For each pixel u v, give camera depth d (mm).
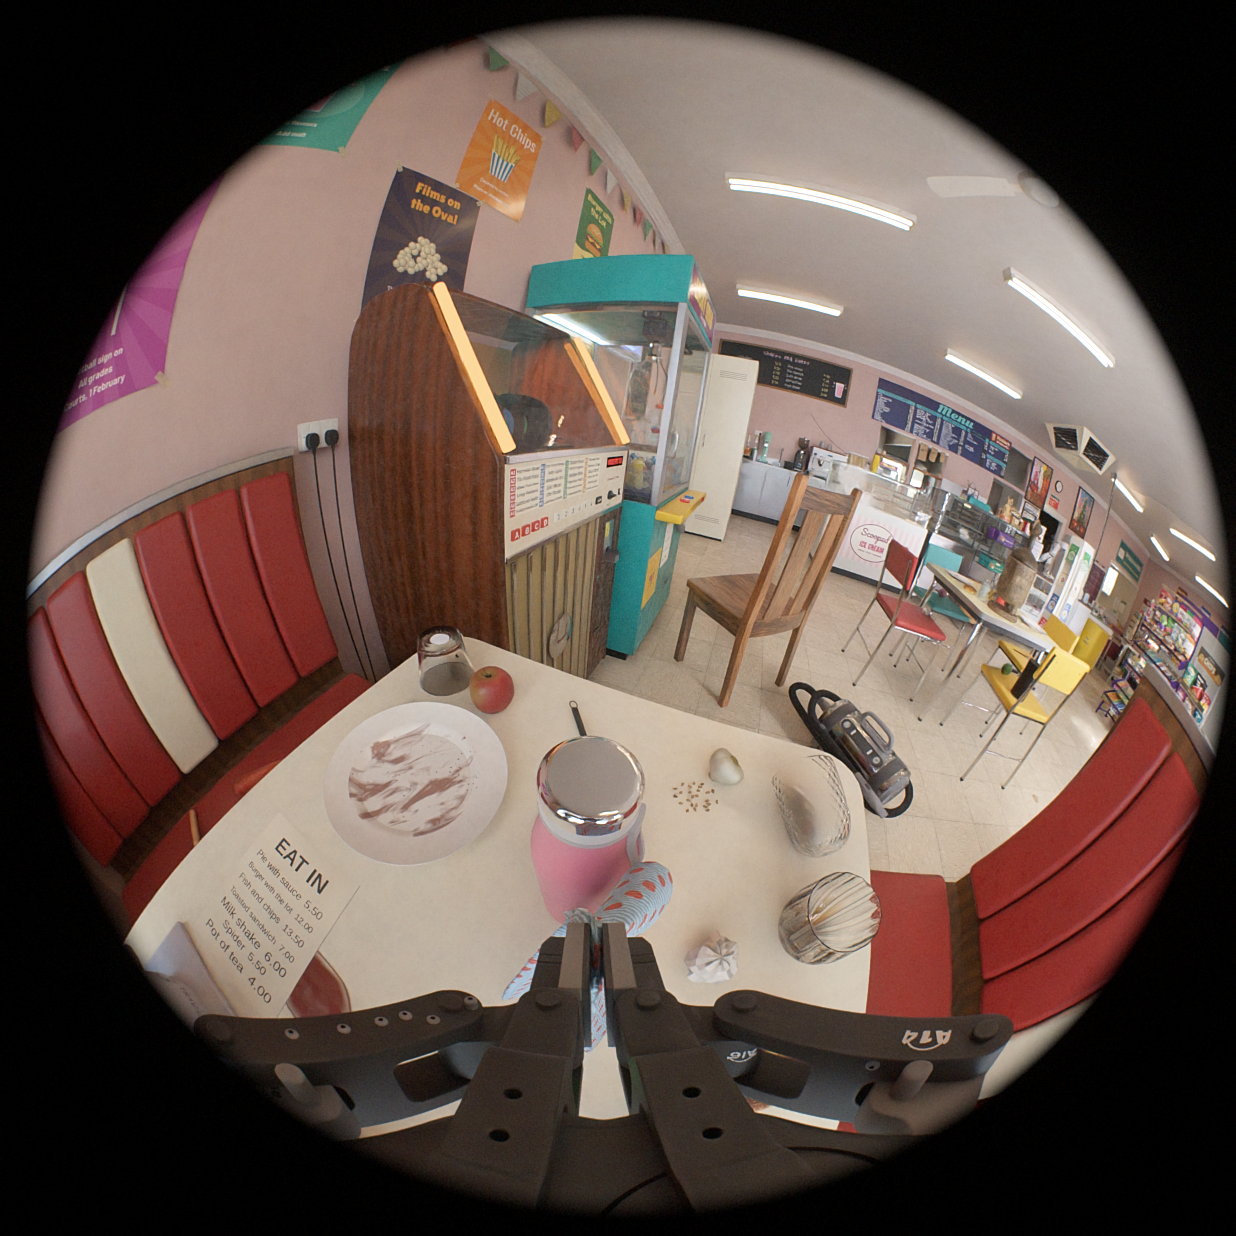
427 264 644
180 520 308
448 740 395
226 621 460
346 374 634
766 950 223
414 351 545
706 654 1940
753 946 228
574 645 1292
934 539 2941
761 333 4245
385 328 531
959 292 1187
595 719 474
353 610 941
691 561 3181
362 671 1024
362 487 769
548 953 66
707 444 3417
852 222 1086
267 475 505
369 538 845
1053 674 813
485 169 509
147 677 248
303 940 140
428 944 193
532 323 874
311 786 286
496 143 428
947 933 330
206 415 308
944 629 2762
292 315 386
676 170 1042
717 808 370
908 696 1769
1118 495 1678
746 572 3141
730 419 3216
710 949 208
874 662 2069
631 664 1786
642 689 1633
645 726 474
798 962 208
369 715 402
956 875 763
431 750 376
